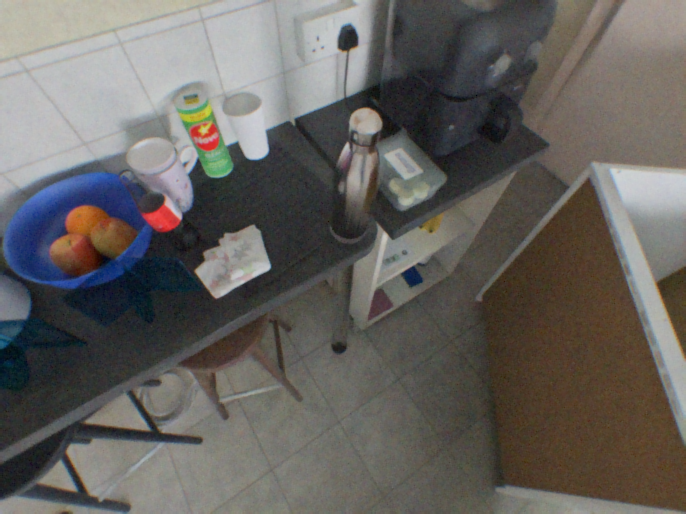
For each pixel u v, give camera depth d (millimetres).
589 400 851
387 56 807
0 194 674
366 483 1303
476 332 1599
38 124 623
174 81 697
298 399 1404
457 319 1629
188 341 629
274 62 784
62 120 639
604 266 842
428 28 670
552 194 2017
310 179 821
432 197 803
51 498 901
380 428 1396
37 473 746
